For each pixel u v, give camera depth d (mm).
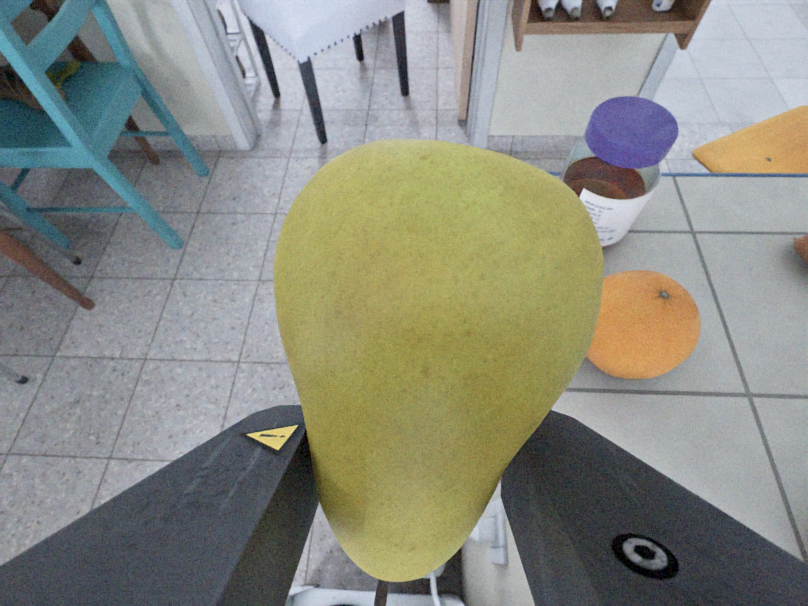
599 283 74
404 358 63
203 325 1409
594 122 297
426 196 62
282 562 79
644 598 53
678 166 1674
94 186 1733
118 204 1681
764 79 1906
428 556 85
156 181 1734
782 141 985
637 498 73
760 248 374
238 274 1502
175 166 1772
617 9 1208
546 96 1539
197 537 63
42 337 1409
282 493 78
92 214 1661
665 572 57
